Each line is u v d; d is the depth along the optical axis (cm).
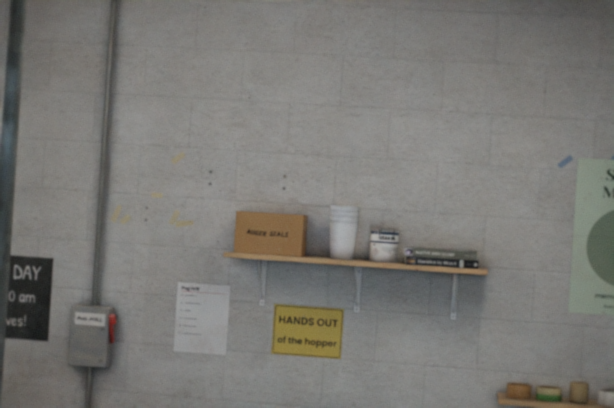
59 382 538.8
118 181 536.3
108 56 533.2
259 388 528.2
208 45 532.0
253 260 528.9
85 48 538.5
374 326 522.5
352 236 507.2
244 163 529.7
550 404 491.8
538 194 514.7
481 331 517.1
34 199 540.8
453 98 519.2
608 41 511.8
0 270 164.2
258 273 517.0
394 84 522.3
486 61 517.7
